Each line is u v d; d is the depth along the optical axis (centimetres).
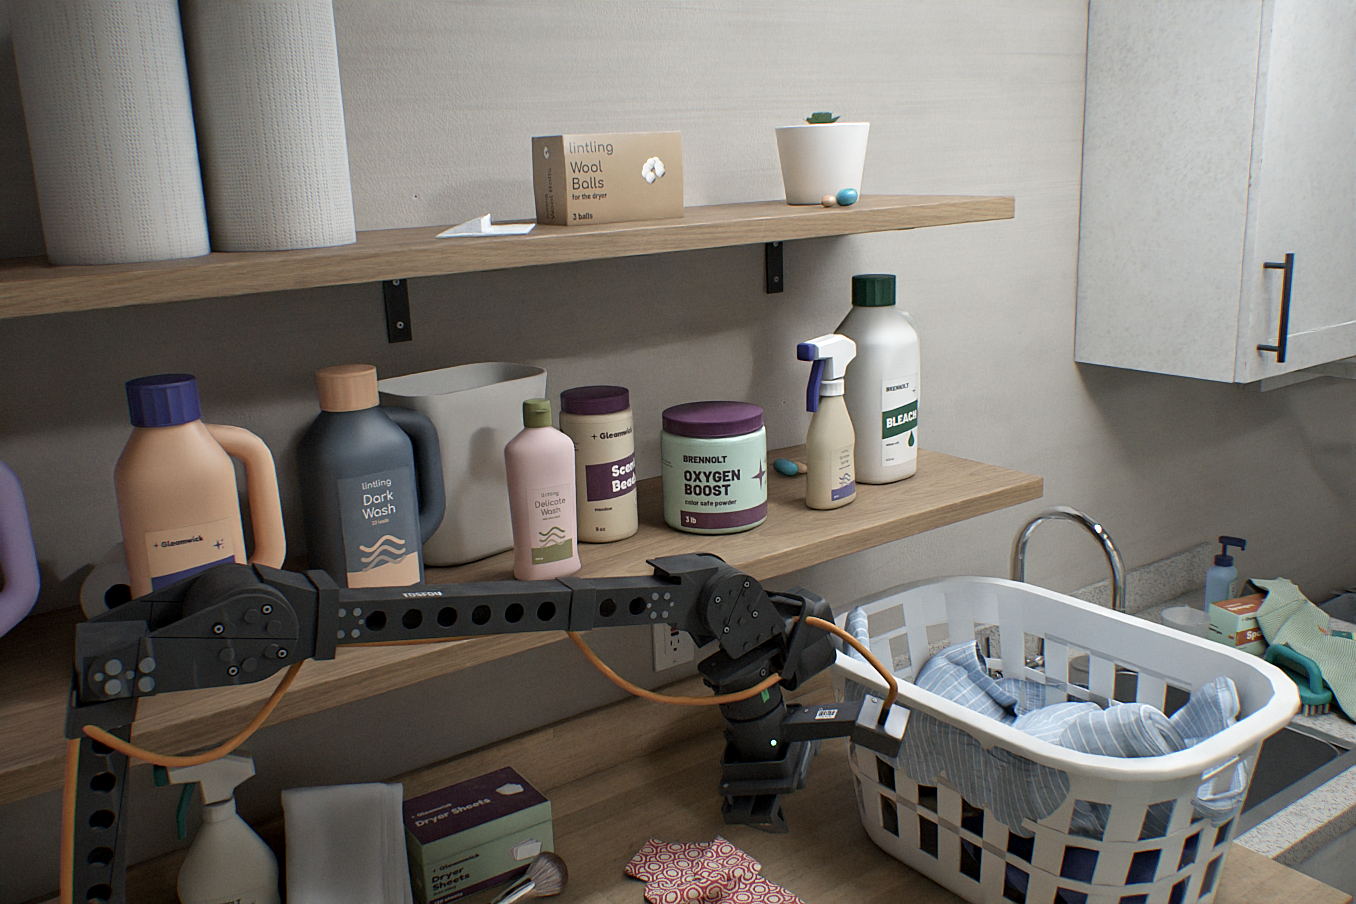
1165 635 143.2
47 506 124.1
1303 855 164.1
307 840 130.2
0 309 92.1
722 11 160.7
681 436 140.0
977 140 192.8
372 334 140.8
